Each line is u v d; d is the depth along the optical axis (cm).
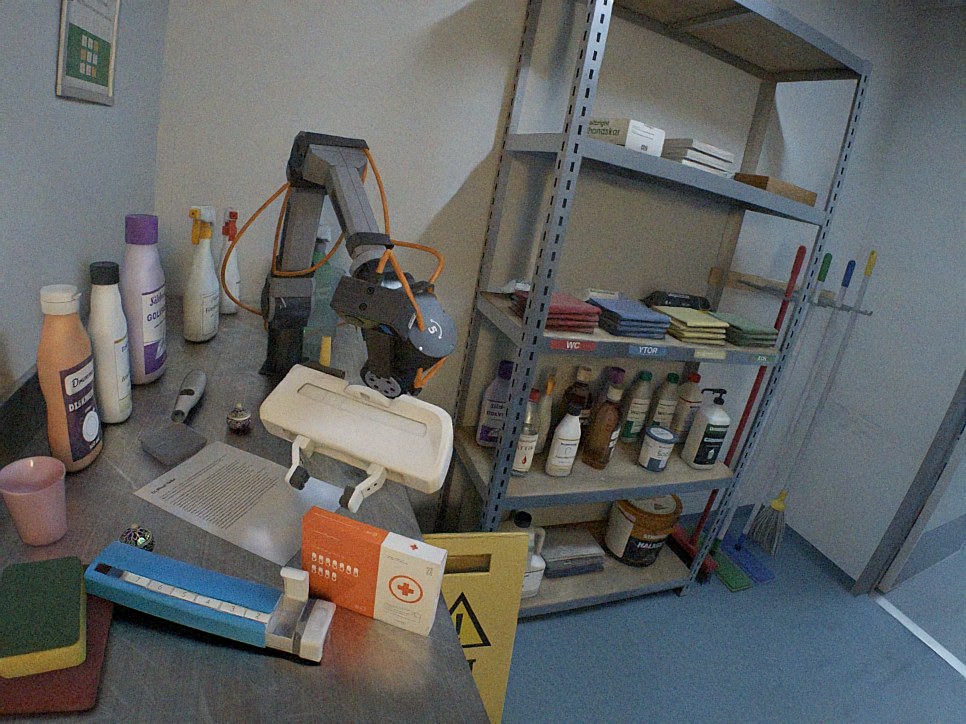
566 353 118.7
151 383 75.9
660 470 153.4
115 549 39.5
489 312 135.6
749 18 108.6
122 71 77.7
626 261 159.5
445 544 102.8
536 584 151.9
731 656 151.1
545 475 142.2
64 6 51.8
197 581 39.3
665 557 182.3
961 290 155.6
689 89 144.3
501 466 124.5
